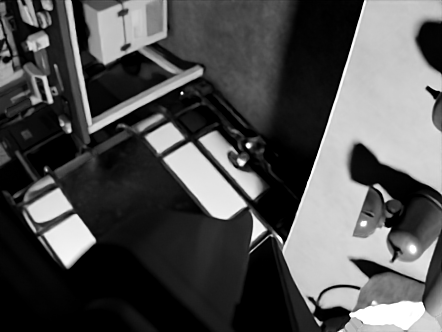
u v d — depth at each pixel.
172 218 0.065
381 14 0.449
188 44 2.103
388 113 0.518
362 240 0.683
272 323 0.080
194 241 0.066
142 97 1.888
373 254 0.678
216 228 0.082
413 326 0.682
